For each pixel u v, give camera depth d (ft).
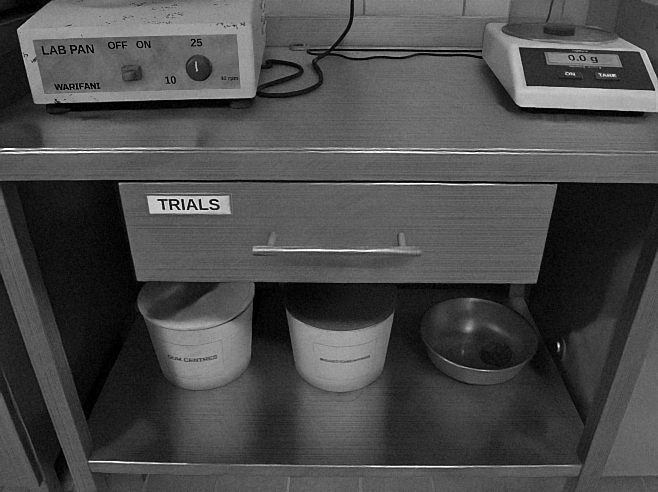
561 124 2.404
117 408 3.567
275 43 3.809
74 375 3.676
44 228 3.284
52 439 3.369
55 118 2.486
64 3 2.606
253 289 3.705
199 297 3.632
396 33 3.768
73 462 3.197
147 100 2.715
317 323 3.398
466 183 2.245
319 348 3.496
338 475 3.235
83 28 2.336
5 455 3.084
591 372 3.660
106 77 2.441
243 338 3.682
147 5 2.566
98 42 2.367
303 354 3.628
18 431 3.006
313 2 3.723
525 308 4.479
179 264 2.445
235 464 3.207
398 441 3.348
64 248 3.538
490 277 2.460
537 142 2.209
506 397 3.650
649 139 2.252
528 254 2.400
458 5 3.720
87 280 3.880
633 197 3.152
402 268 2.442
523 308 4.479
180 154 2.174
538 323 4.641
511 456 3.246
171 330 3.400
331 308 3.532
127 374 3.835
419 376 3.823
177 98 2.507
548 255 4.435
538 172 2.193
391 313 3.498
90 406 4.551
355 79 3.046
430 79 3.051
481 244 2.379
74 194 3.672
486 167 2.186
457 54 3.562
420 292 4.673
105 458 3.231
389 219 2.325
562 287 4.154
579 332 3.853
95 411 3.543
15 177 2.228
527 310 4.456
